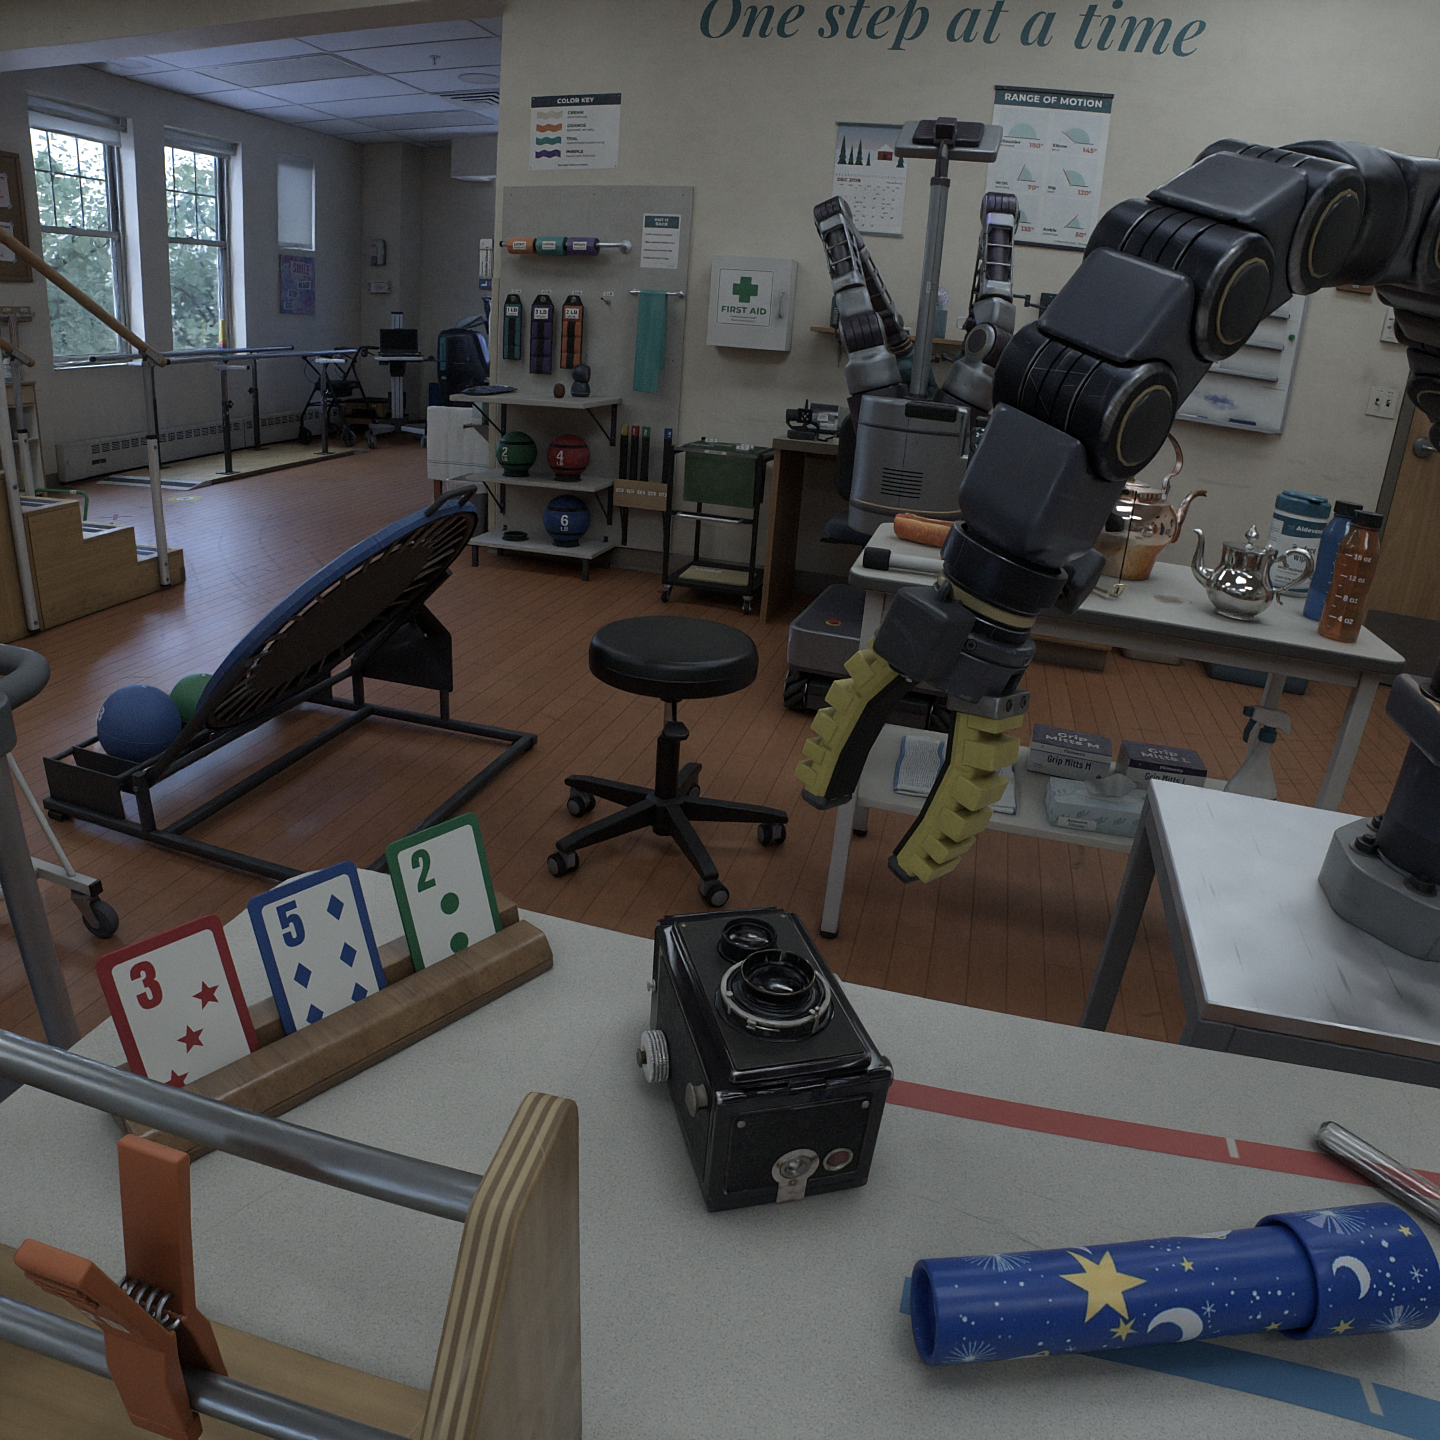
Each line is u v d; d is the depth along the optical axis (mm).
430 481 6684
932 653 318
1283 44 3089
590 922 1905
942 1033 535
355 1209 394
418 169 8752
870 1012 551
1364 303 3313
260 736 2592
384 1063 482
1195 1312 330
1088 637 1567
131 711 2101
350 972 492
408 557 2130
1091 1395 329
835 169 3708
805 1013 415
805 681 2953
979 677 338
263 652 1906
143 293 6498
